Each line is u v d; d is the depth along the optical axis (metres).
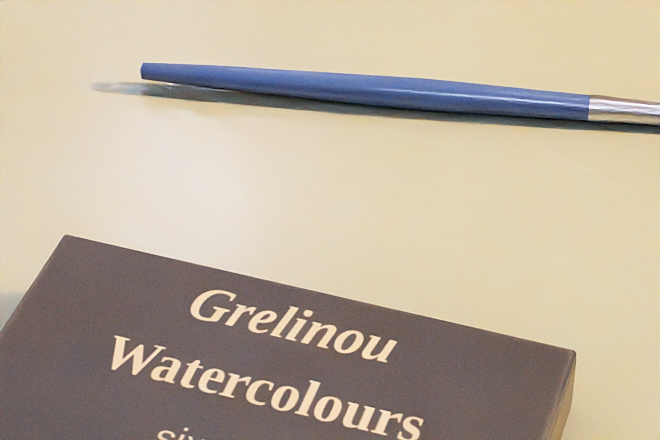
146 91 0.536
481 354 0.431
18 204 0.500
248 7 0.566
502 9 0.564
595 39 0.552
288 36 0.555
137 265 0.454
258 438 0.413
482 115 0.526
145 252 0.457
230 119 0.526
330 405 0.420
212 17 0.562
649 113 0.517
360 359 0.430
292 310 0.442
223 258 0.484
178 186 0.505
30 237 0.491
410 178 0.507
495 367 0.428
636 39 0.552
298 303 0.444
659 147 0.515
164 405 0.420
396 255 0.484
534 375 0.426
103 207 0.499
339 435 0.413
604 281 0.477
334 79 0.525
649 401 0.446
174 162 0.513
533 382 0.424
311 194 0.502
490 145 0.517
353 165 0.511
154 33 0.556
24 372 0.428
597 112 0.518
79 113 0.529
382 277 0.478
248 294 0.446
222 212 0.497
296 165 0.511
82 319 0.441
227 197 0.502
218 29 0.558
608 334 0.463
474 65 0.543
